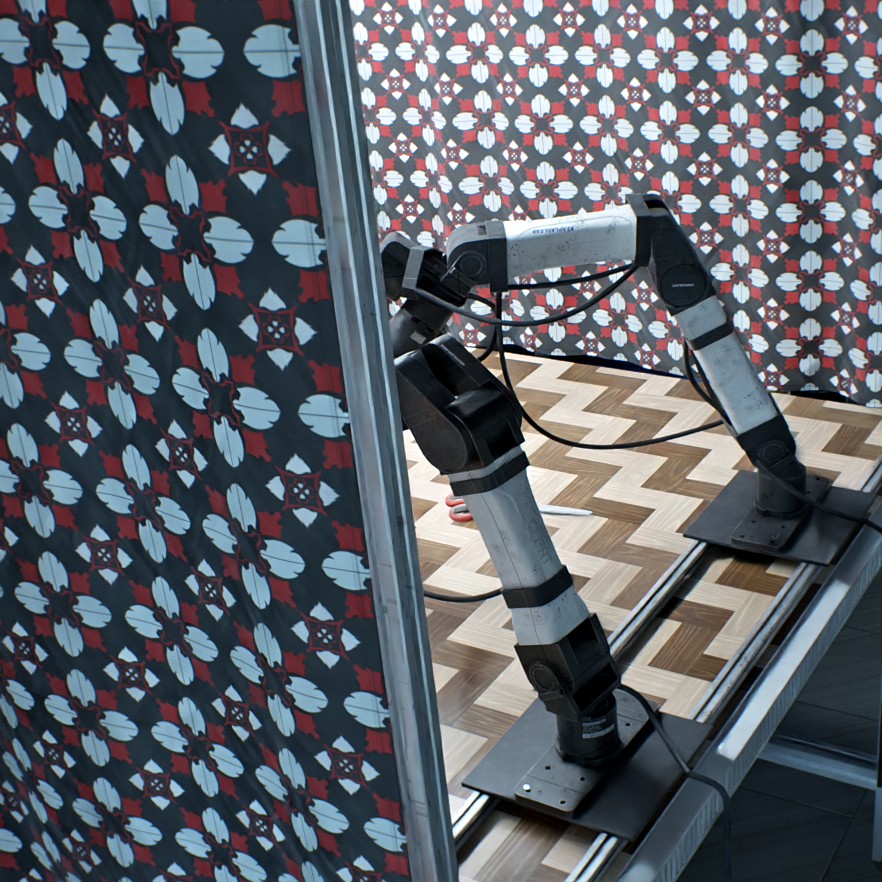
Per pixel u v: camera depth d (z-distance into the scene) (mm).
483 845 1458
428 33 2397
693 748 1519
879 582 3392
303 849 1119
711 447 2179
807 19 2056
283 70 804
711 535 1901
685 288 1741
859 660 3130
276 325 883
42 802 1321
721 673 1641
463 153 2460
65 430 1071
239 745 1120
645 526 1991
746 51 2125
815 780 2801
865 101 2056
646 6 2178
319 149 854
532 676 1473
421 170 2544
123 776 1223
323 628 981
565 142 2369
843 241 2186
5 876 1446
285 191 838
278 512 951
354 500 920
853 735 2909
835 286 2228
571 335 2525
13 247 1012
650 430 2250
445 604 1866
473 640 1787
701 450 2174
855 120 2085
